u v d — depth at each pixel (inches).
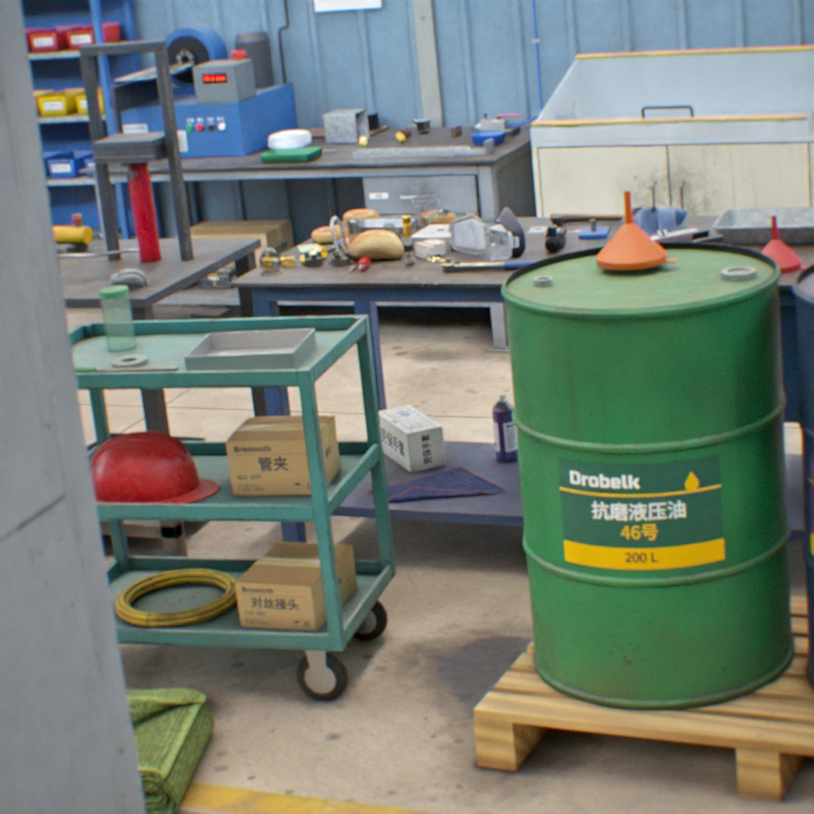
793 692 158.07
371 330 223.79
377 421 184.13
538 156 275.72
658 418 149.69
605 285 157.53
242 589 178.94
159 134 218.36
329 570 170.97
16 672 80.04
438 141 295.43
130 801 93.19
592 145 271.65
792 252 187.88
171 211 334.63
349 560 184.49
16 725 80.07
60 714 83.38
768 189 263.85
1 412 78.69
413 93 310.10
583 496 153.84
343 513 206.56
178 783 160.30
